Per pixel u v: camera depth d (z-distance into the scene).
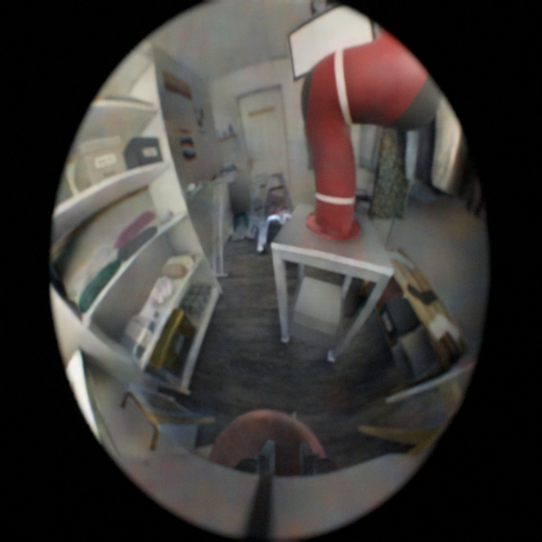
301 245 0.313
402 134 0.291
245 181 1.961
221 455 0.143
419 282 0.380
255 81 1.008
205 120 1.144
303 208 0.520
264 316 0.939
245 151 1.703
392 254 0.570
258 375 0.641
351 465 0.199
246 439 0.174
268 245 1.670
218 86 1.015
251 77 0.967
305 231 0.363
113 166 0.188
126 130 0.242
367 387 0.442
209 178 1.452
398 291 0.558
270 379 0.617
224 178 1.178
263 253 1.497
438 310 0.240
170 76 0.400
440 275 0.328
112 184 0.210
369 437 0.259
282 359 0.694
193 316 0.849
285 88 1.049
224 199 1.932
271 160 1.797
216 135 1.485
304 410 0.466
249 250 1.659
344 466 0.209
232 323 0.928
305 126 0.219
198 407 0.493
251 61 0.772
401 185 0.489
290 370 0.638
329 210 0.306
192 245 0.873
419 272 0.419
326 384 0.535
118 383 0.108
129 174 0.274
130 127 0.251
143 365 0.318
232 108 1.255
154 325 0.477
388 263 0.211
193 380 0.614
